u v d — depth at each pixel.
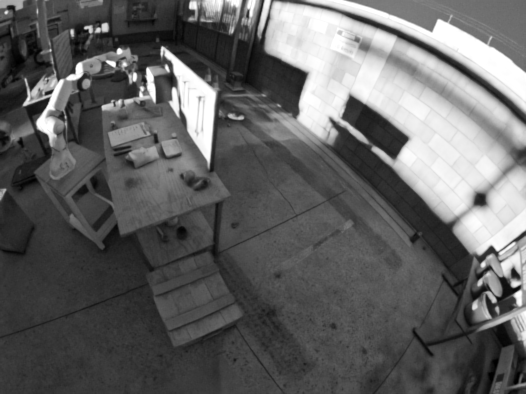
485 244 1.699
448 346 1.450
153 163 1.220
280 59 3.523
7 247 1.076
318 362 1.316
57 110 0.858
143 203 1.020
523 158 1.152
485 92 1.309
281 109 3.924
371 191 2.841
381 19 1.878
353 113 2.808
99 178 1.977
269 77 3.938
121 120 1.451
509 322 1.250
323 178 2.775
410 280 1.969
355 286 1.823
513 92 1.044
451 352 1.400
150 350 1.139
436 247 2.302
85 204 1.477
